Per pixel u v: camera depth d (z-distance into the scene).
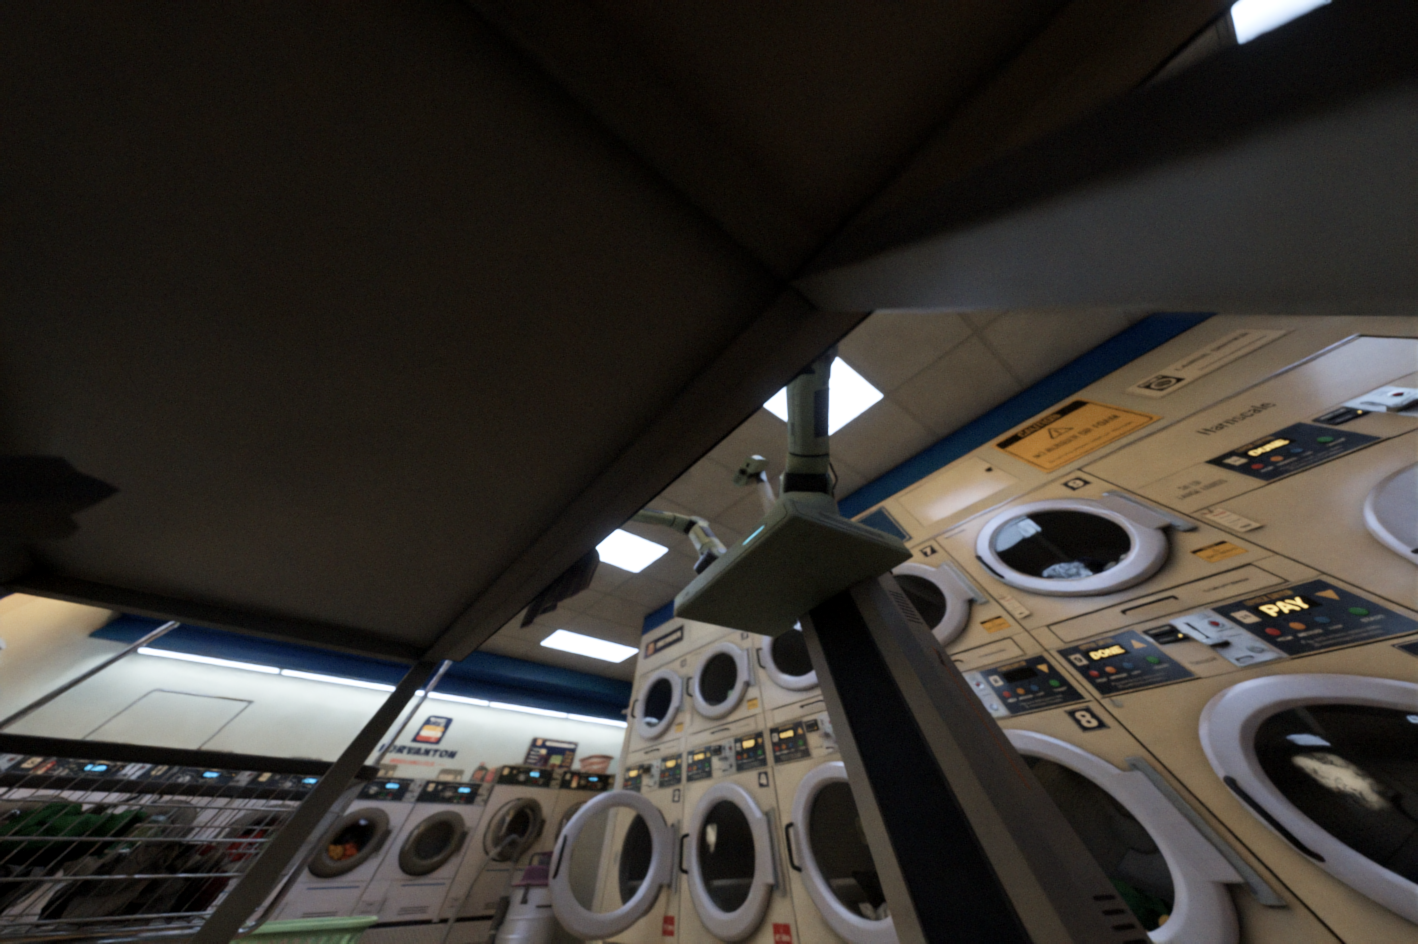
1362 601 1.000
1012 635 1.542
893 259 0.136
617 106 0.218
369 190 0.272
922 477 2.486
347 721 4.628
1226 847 0.913
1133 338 2.000
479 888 3.328
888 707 0.609
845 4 0.218
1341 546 1.084
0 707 3.157
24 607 2.675
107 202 0.274
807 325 0.347
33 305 0.321
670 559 3.518
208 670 4.294
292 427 0.413
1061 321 2.037
